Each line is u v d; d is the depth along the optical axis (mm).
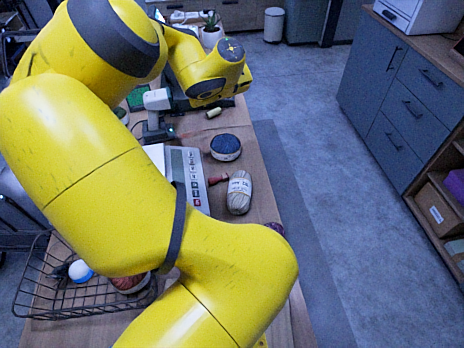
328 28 3167
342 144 2223
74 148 209
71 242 226
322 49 3329
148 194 235
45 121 206
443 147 1408
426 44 1458
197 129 1020
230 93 789
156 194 241
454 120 1300
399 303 1423
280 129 2358
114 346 250
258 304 264
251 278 265
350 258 1595
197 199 755
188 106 1072
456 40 1488
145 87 1077
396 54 1635
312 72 2971
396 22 1586
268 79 2889
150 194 236
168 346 230
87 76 268
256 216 771
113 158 225
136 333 244
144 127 965
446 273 1518
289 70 3005
